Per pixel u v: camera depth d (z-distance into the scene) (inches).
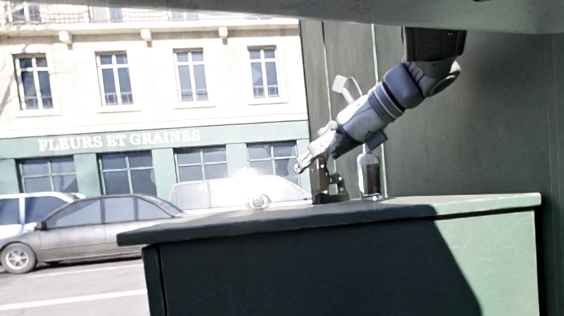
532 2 6.33
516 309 21.69
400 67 27.05
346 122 27.81
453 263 20.97
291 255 19.68
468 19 6.78
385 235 20.31
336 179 41.62
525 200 20.68
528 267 21.62
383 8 6.09
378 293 20.48
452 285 21.05
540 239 21.71
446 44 21.63
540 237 21.69
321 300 20.06
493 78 24.34
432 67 24.20
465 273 21.11
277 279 19.66
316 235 19.79
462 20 6.80
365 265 20.27
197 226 18.38
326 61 73.47
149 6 5.43
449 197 25.94
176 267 18.91
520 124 22.34
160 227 19.28
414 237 20.55
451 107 29.77
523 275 21.61
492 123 24.92
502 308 21.57
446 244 20.83
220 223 18.55
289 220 18.96
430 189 34.91
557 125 19.21
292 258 19.70
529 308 21.80
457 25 6.99
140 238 18.03
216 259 19.16
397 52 39.10
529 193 21.29
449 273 20.97
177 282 18.97
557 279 20.36
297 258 19.73
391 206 20.16
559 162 19.33
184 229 18.28
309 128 102.88
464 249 21.00
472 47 26.22
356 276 20.24
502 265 21.39
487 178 26.09
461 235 20.92
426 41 21.23
